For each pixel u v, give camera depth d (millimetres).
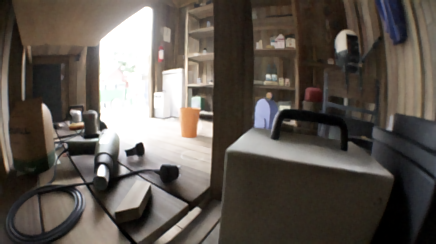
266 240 138
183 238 240
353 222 83
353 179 85
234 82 289
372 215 70
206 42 3048
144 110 4889
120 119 3062
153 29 2857
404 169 53
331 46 1625
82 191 296
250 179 142
